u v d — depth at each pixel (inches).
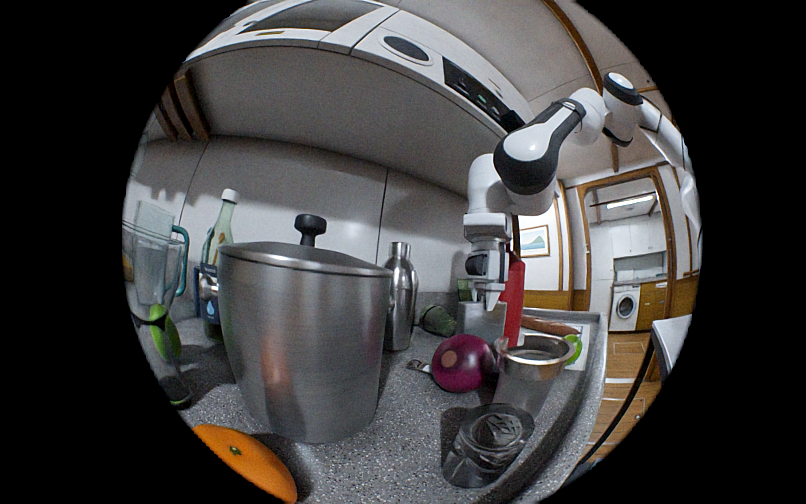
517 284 11.76
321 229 6.07
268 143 13.19
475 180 12.32
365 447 2.83
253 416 2.13
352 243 17.40
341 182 17.39
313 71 6.95
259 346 2.51
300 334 2.99
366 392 4.14
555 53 11.36
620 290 56.07
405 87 9.26
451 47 12.21
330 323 3.45
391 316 11.95
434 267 22.19
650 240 39.18
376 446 2.96
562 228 51.98
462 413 4.91
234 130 9.81
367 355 4.31
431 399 6.11
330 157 16.92
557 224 53.68
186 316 4.48
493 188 11.43
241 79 4.77
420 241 21.56
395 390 6.75
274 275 2.88
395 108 11.31
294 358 2.81
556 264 52.56
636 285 44.83
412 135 14.45
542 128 6.94
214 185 9.75
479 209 11.57
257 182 12.67
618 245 65.95
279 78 6.53
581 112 5.81
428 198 22.99
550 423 2.70
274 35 2.90
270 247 3.42
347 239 17.18
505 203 11.35
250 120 9.53
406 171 20.85
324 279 3.45
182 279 4.40
